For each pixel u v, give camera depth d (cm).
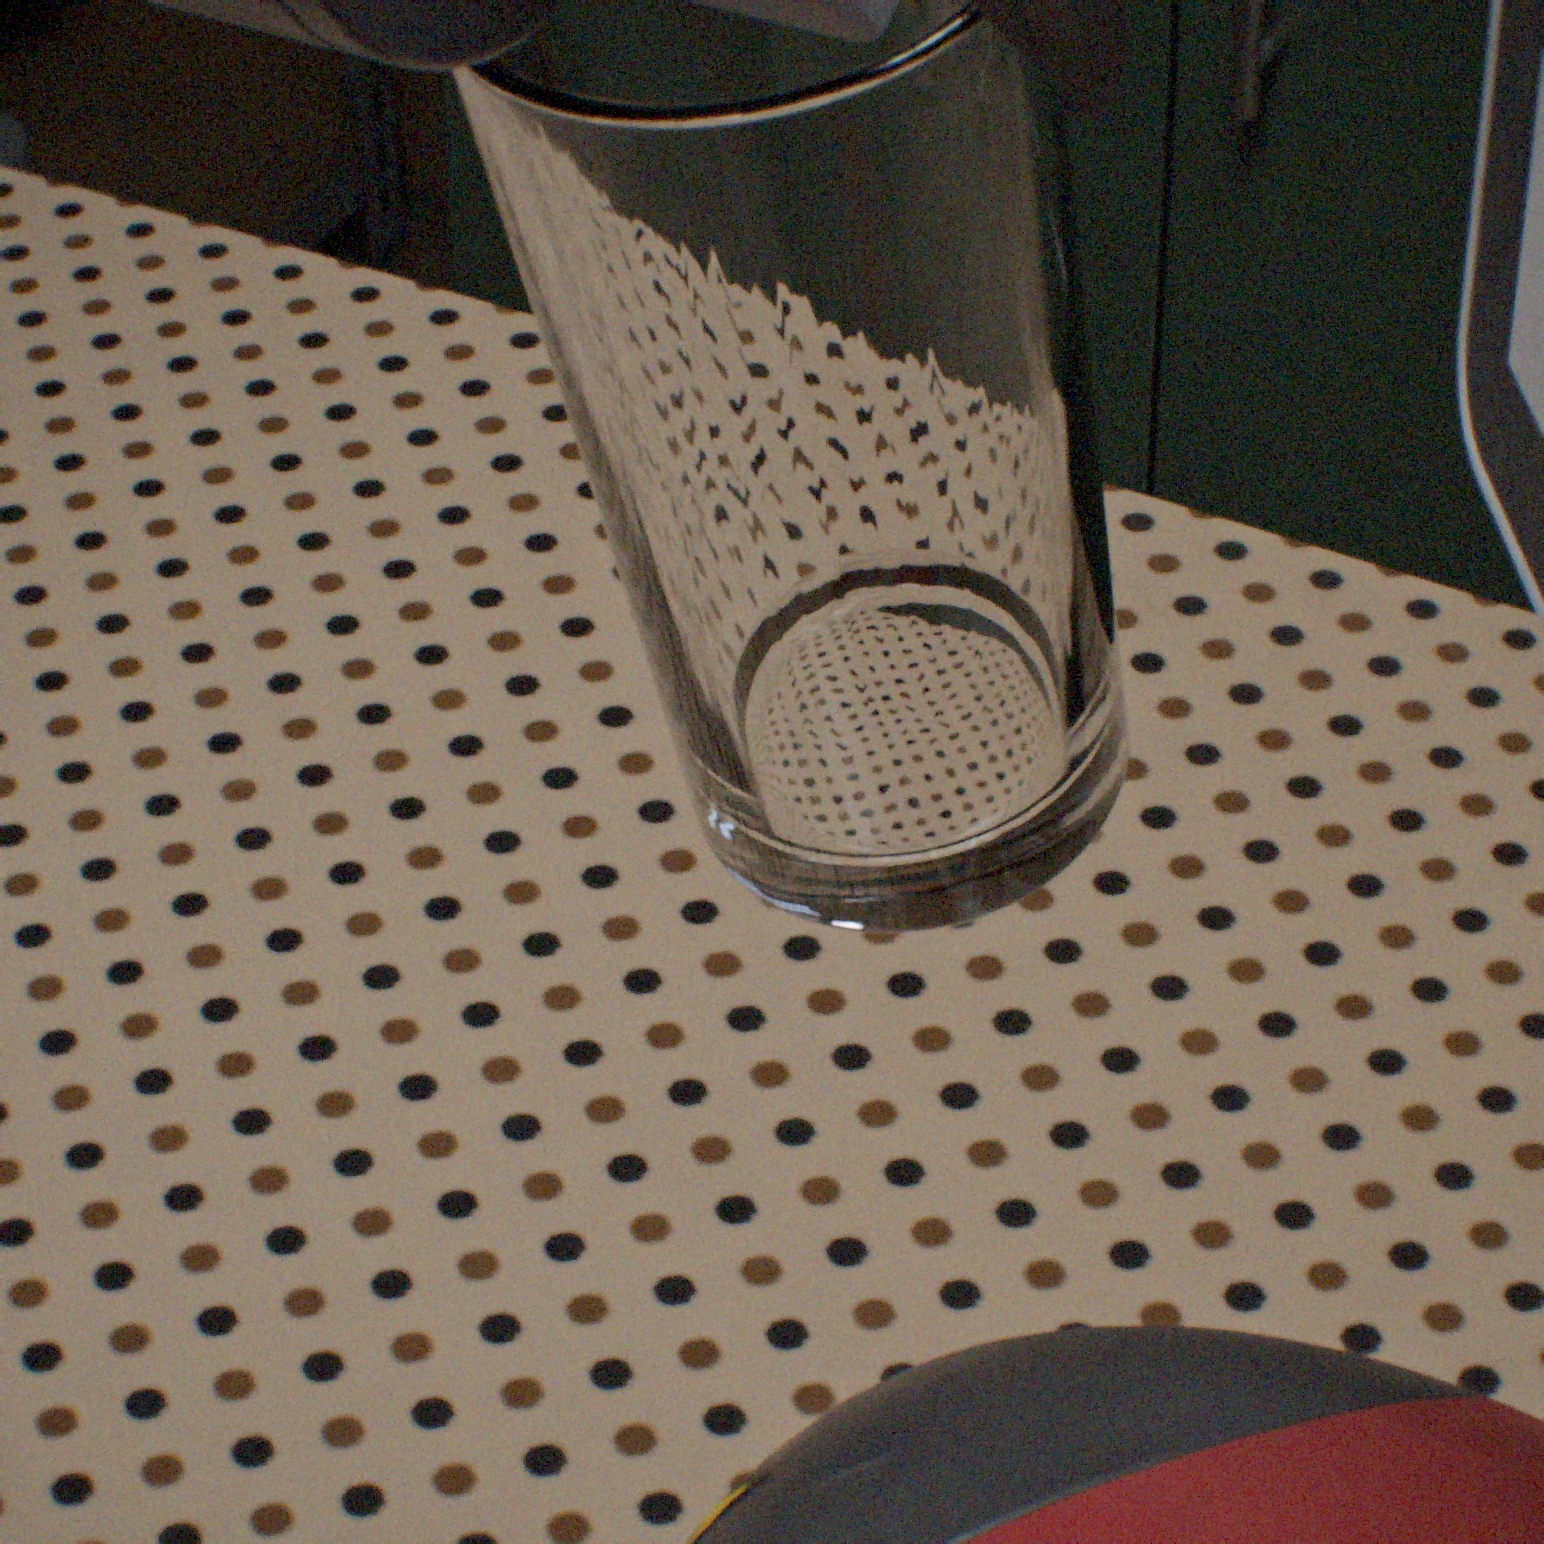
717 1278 89.0
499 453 113.9
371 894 99.2
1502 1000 95.7
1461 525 165.6
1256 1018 95.4
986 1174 91.4
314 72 265.9
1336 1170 91.4
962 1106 93.2
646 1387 86.5
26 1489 84.2
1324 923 98.0
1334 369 164.0
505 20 36.1
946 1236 89.9
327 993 96.4
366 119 254.7
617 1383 86.6
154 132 258.2
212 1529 83.4
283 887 99.4
